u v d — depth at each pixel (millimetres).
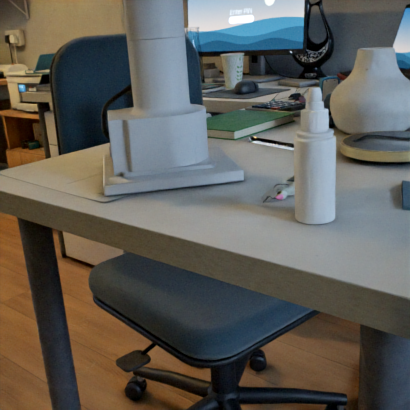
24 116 2620
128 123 716
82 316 1927
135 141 725
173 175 725
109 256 2195
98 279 1148
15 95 2710
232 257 514
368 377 499
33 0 3103
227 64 1803
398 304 413
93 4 2784
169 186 718
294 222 575
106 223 632
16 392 1537
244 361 1414
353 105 925
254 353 1547
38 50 3206
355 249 498
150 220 613
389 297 416
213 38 2060
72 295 2088
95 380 1565
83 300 2042
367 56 933
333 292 449
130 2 704
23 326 1888
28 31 3218
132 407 1441
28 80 2598
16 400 1503
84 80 1155
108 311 1136
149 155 733
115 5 2682
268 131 1065
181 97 748
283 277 480
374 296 425
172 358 1643
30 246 855
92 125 1188
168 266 1173
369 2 1870
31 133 2916
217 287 1063
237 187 713
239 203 649
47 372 934
